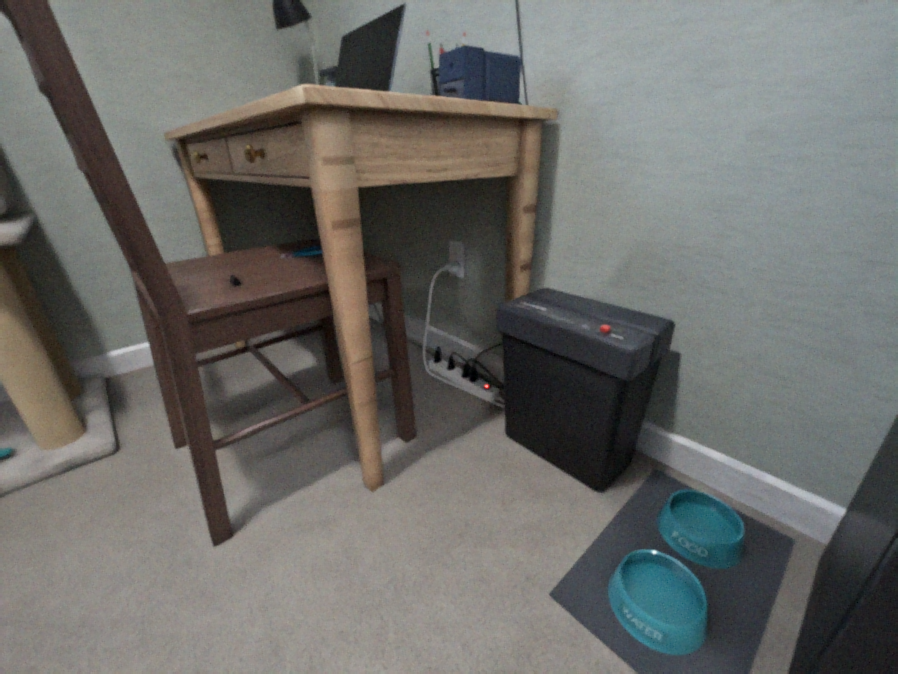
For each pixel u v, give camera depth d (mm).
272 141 715
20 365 861
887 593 353
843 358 631
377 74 940
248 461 947
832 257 606
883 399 609
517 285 984
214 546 737
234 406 1160
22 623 616
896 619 353
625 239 839
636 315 793
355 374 725
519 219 918
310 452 972
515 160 860
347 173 599
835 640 397
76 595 656
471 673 548
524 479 877
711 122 670
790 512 742
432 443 994
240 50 1322
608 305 848
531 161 872
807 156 594
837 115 559
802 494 722
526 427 936
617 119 781
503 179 1030
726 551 668
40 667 561
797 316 660
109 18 1098
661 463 912
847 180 570
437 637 591
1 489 850
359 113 601
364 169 633
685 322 797
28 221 942
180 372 613
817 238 613
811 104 575
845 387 639
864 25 516
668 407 875
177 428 977
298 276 759
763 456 760
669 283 798
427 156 705
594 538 738
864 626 373
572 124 851
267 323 691
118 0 1099
